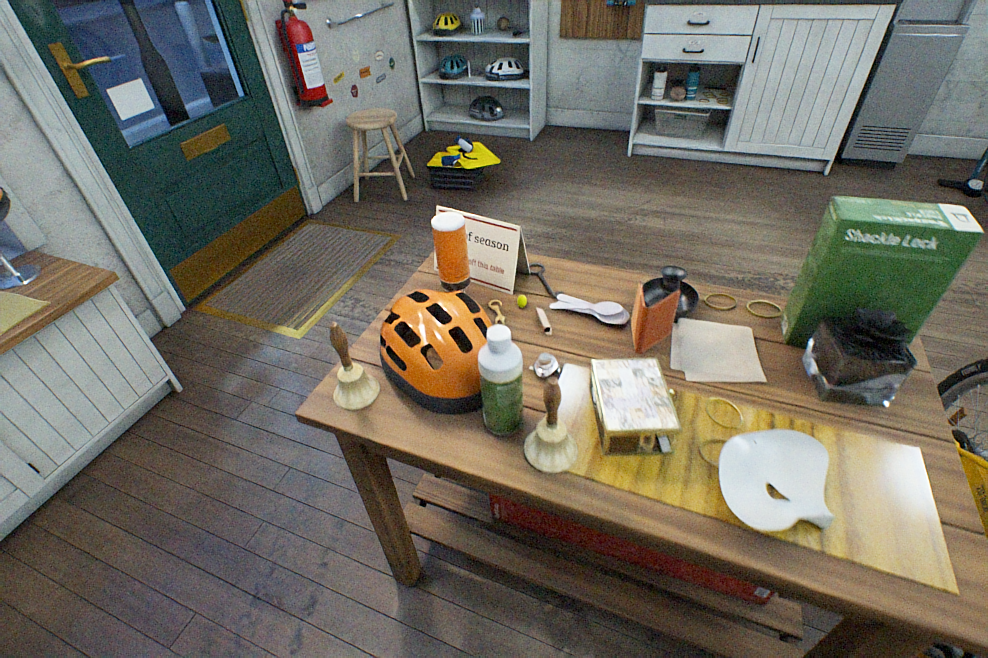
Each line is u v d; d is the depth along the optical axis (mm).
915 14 2605
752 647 1006
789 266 2291
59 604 1349
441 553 1389
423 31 3566
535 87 3445
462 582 1328
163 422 1813
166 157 2092
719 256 2385
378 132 3417
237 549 1434
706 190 2891
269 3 2401
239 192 2474
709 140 3162
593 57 3440
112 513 1547
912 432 763
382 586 1332
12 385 1411
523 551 1180
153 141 2029
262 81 2456
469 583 1325
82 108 1775
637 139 3245
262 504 1538
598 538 1120
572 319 1007
